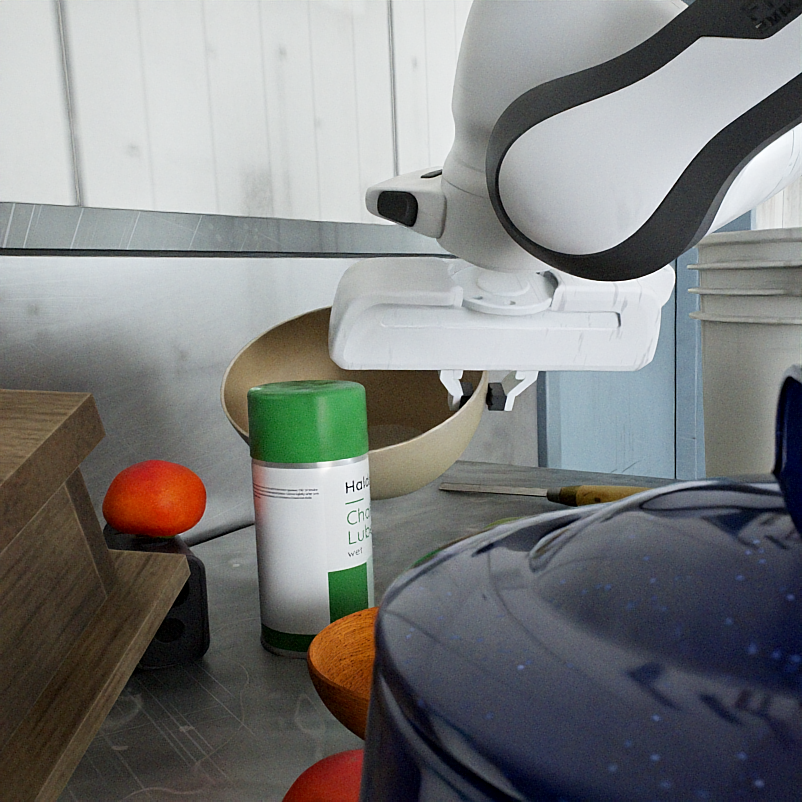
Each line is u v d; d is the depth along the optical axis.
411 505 0.859
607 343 0.591
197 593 0.516
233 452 0.801
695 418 2.465
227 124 0.777
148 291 0.713
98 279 0.673
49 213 0.634
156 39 0.709
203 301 0.762
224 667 0.512
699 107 0.335
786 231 0.535
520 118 0.376
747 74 0.323
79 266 0.659
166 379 0.732
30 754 0.283
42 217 0.630
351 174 0.926
